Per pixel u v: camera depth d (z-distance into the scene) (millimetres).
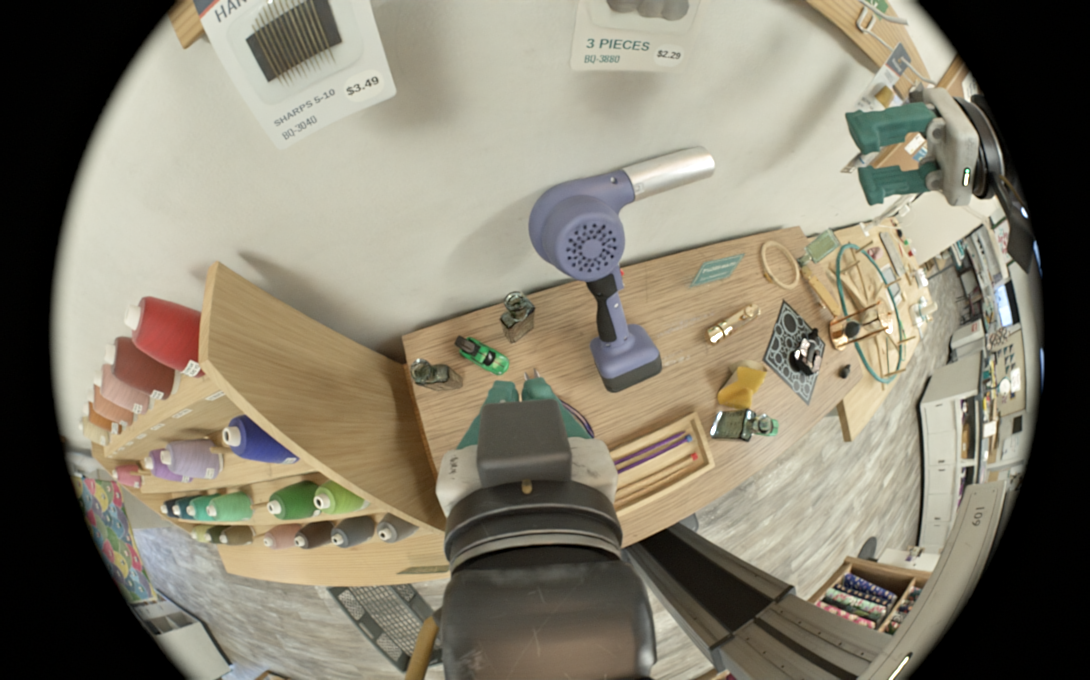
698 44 138
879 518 1103
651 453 394
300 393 226
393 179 196
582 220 228
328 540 394
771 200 429
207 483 222
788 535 1137
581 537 80
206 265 150
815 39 104
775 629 261
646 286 469
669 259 486
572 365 429
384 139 159
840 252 618
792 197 436
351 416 309
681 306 463
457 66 130
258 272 201
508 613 56
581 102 185
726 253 499
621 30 80
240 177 115
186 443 180
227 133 82
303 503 293
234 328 153
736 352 447
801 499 1197
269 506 246
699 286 475
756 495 1213
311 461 215
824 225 685
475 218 281
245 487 331
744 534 1153
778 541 1130
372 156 168
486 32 113
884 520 1090
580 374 426
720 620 374
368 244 251
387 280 319
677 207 380
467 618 53
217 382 131
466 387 414
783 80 166
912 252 743
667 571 658
